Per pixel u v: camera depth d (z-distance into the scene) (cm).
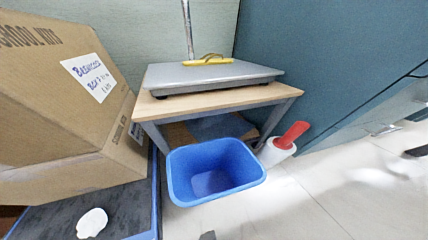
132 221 30.9
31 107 14.0
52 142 18.3
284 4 36.9
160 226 30.6
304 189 47.9
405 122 80.6
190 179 51.7
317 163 57.2
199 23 54.8
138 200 34.9
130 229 29.6
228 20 56.9
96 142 22.2
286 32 38.8
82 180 29.7
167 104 30.3
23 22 16.3
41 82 16.0
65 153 21.0
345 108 30.7
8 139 15.9
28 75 14.7
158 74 35.3
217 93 35.2
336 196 45.5
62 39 22.3
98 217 29.5
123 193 36.6
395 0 20.5
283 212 41.9
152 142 54.2
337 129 33.8
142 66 62.5
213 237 26.9
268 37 45.5
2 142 16.0
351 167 55.0
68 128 17.7
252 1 47.4
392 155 59.7
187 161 42.4
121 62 58.6
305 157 60.1
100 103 27.5
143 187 37.9
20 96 13.3
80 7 42.3
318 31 31.2
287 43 39.5
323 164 56.7
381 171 53.1
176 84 28.3
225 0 51.1
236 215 41.6
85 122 21.3
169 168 30.0
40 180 25.1
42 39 18.2
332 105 33.1
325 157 59.8
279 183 50.0
